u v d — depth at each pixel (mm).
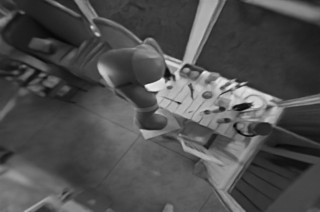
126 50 226
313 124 1086
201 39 675
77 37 1250
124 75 252
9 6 1496
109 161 1536
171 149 1539
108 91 1714
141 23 1914
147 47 326
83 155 1561
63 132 1625
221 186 886
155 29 1893
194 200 1424
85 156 1558
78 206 1179
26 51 1432
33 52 1460
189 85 895
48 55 1418
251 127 652
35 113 1688
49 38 1474
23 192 1501
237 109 824
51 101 1714
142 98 357
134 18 1945
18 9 1460
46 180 1519
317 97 730
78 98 1709
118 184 1483
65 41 1514
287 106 912
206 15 536
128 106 1663
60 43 1442
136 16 1964
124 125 1616
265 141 1520
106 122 1631
